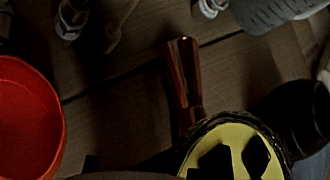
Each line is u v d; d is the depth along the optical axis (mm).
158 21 344
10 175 221
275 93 339
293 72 470
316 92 329
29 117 243
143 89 313
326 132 315
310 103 290
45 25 272
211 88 362
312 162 412
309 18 1361
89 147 269
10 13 232
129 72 312
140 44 324
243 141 154
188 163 133
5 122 229
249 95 395
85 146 267
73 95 275
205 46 374
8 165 222
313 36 1273
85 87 281
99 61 294
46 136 247
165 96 325
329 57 1087
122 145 287
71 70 277
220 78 374
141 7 336
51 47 271
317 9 406
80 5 224
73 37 259
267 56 438
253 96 399
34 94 249
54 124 250
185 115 296
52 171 207
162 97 323
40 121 247
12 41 250
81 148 265
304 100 296
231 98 376
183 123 296
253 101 397
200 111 297
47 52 268
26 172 229
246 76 401
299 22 1233
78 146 264
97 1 308
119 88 299
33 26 265
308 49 1211
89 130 273
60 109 202
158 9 348
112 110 290
